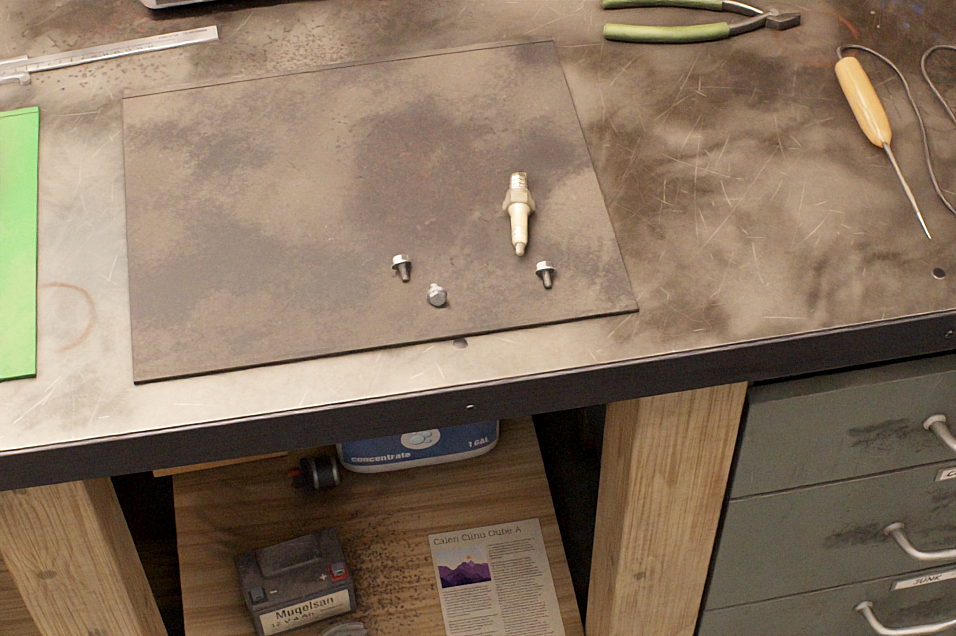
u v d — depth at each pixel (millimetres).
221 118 1252
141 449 1073
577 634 1681
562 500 2081
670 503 1343
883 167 1208
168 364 1096
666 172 1208
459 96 1262
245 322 1118
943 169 1206
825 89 1265
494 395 1094
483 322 1114
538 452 1833
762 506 1378
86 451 1065
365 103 1259
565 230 1168
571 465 2115
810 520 1414
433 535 1764
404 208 1185
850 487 1381
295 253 1159
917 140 1227
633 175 1206
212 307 1128
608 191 1196
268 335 1110
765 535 1420
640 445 1265
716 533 1424
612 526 1419
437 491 1801
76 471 1081
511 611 1700
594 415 1987
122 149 1237
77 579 1281
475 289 1133
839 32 1311
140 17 1340
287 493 1803
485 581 1725
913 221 1172
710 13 1327
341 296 1132
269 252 1160
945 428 1307
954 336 1137
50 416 1073
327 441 1102
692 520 1373
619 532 1387
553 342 1105
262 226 1176
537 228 1169
